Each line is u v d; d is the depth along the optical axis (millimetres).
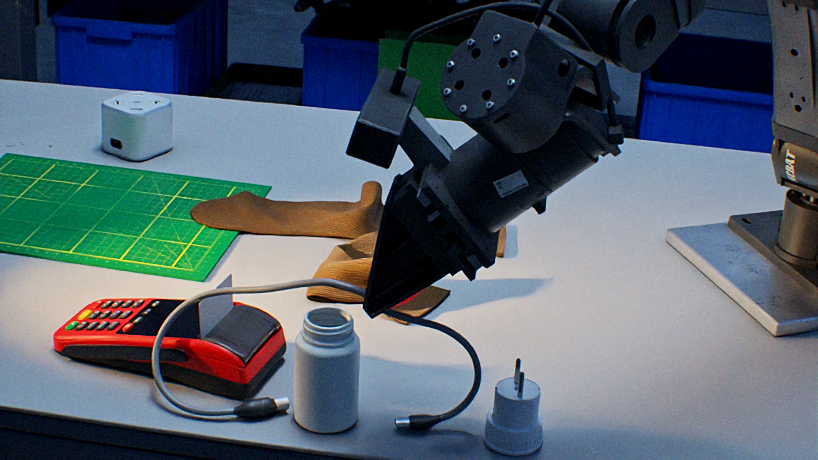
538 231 1364
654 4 918
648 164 1544
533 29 845
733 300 1250
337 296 1202
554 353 1145
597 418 1057
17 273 1218
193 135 1546
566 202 1433
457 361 1125
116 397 1043
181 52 3046
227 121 1592
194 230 1315
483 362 1126
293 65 4555
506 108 841
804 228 1259
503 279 1264
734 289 1245
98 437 1021
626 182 1492
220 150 1510
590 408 1070
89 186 1395
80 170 1432
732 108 2814
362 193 1361
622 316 1211
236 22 4971
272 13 5097
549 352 1147
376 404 1059
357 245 1294
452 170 932
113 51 2978
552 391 1090
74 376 1067
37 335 1120
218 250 1279
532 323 1191
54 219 1319
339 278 1210
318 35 3083
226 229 1319
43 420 1022
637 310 1223
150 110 1457
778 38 1151
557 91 873
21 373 1065
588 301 1234
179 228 1317
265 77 3362
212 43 3275
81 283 1209
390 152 885
